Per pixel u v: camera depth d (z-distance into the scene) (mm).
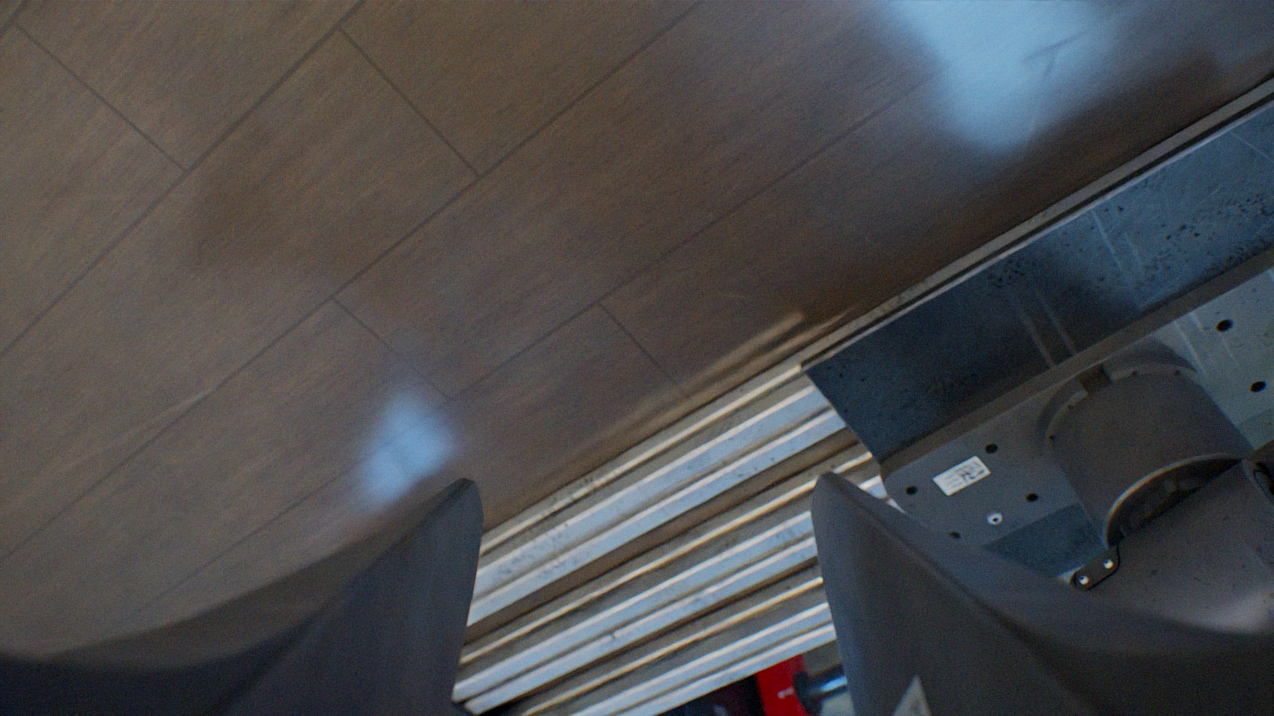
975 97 324
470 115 330
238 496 457
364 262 370
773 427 384
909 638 100
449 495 130
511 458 438
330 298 381
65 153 341
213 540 478
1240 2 302
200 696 62
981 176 343
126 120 333
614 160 340
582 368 403
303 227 360
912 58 315
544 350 397
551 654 488
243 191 350
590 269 370
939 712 92
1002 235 356
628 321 386
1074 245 320
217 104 328
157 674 57
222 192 350
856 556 120
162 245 366
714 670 503
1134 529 308
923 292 339
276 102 328
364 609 92
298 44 315
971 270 329
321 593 87
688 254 365
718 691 1515
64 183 349
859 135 333
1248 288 319
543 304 381
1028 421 359
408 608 107
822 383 361
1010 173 342
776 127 331
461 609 134
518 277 373
